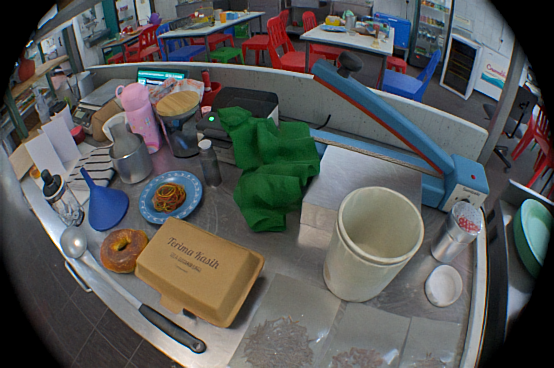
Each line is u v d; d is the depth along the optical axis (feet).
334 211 1.296
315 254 1.342
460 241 1.025
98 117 2.093
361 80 9.370
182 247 1.103
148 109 1.761
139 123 1.755
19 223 4.670
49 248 4.239
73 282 3.745
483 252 1.153
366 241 1.311
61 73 17.416
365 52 5.323
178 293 0.984
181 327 1.054
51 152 1.673
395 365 0.859
